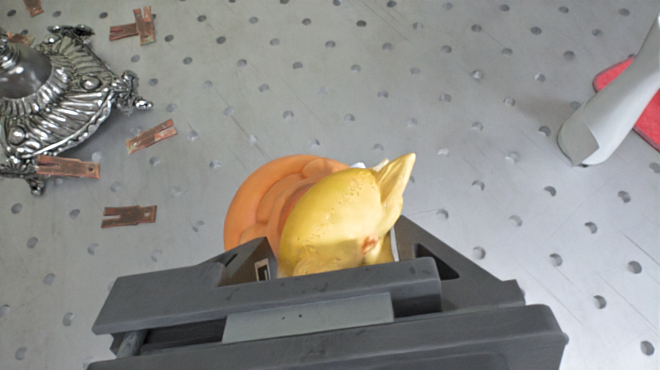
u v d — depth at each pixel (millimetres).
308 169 205
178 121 491
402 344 85
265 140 471
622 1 515
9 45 420
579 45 493
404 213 425
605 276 386
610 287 382
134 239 435
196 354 92
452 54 501
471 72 488
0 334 405
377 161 451
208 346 103
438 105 473
